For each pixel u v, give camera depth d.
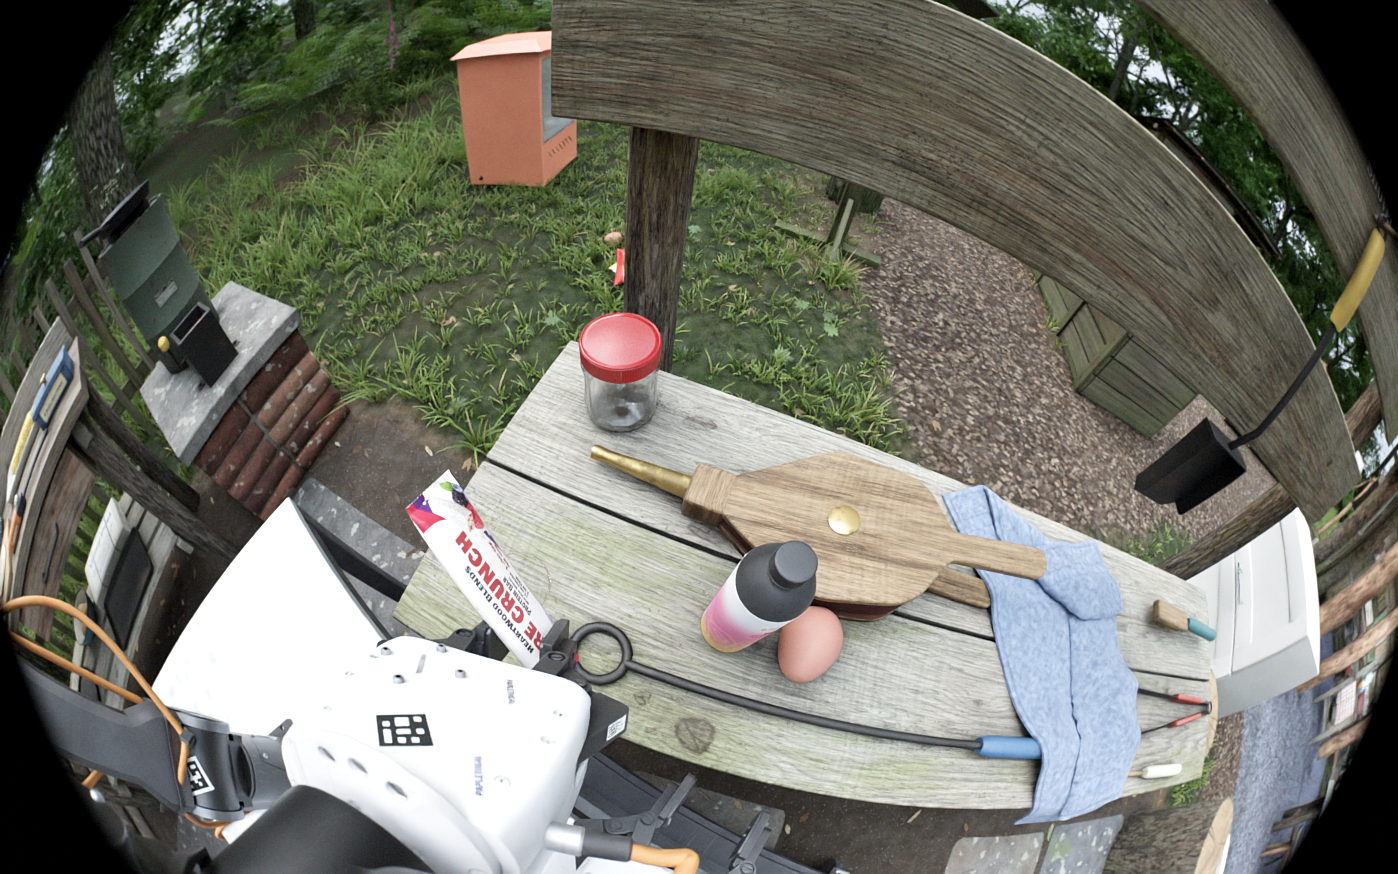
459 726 0.113
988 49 0.180
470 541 0.211
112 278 0.306
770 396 1.429
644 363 0.431
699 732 0.354
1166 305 0.245
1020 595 0.460
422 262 1.584
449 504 0.207
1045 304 2.223
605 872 0.172
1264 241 2.520
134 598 0.409
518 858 0.078
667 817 0.218
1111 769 0.294
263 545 0.320
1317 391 0.146
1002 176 0.251
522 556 0.423
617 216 1.877
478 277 1.585
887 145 0.273
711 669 0.389
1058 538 0.519
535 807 0.095
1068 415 1.657
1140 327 0.276
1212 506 1.555
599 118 0.322
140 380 0.744
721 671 0.389
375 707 0.104
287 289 1.424
